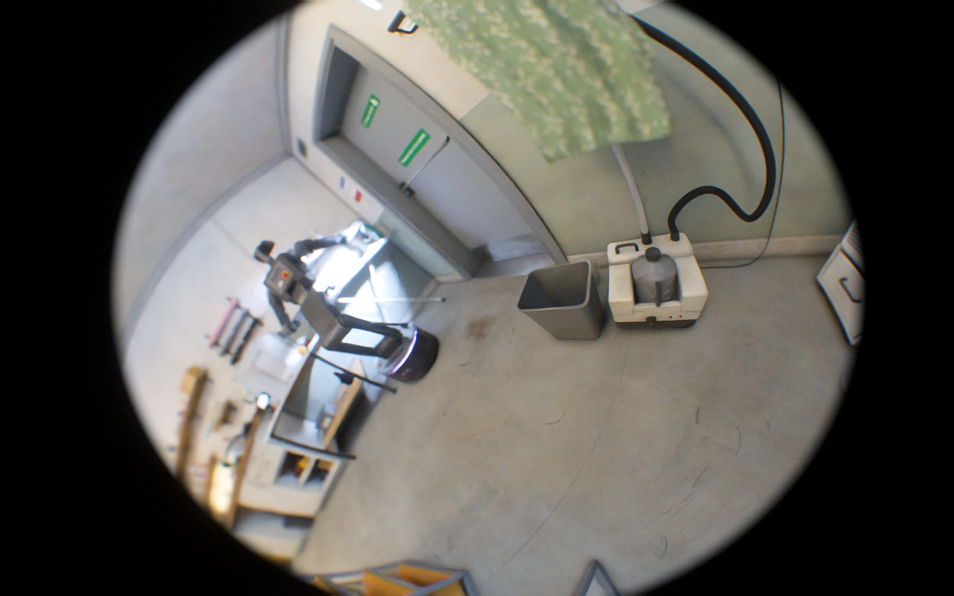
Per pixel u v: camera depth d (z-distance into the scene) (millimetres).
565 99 187
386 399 1281
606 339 685
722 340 337
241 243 789
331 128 745
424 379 1200
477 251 1743
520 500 357
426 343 1273
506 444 587
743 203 253
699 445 198
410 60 277
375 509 460
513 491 399
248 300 865
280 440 552
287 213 1084
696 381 336
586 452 408
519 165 668
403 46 210
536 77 165
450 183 1126
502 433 638
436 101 465
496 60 147
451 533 286
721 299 403
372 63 265
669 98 172
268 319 998
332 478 725
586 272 667
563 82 158
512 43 108
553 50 106
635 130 192
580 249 950
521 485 410
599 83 139
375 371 1689
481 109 469
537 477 414
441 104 476
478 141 618
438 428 822
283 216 1060
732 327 325
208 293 561
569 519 228
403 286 1982
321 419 939
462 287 1826
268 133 519
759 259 304
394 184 1262
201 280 504
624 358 580
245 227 796
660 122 147
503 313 1214
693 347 410
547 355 816
